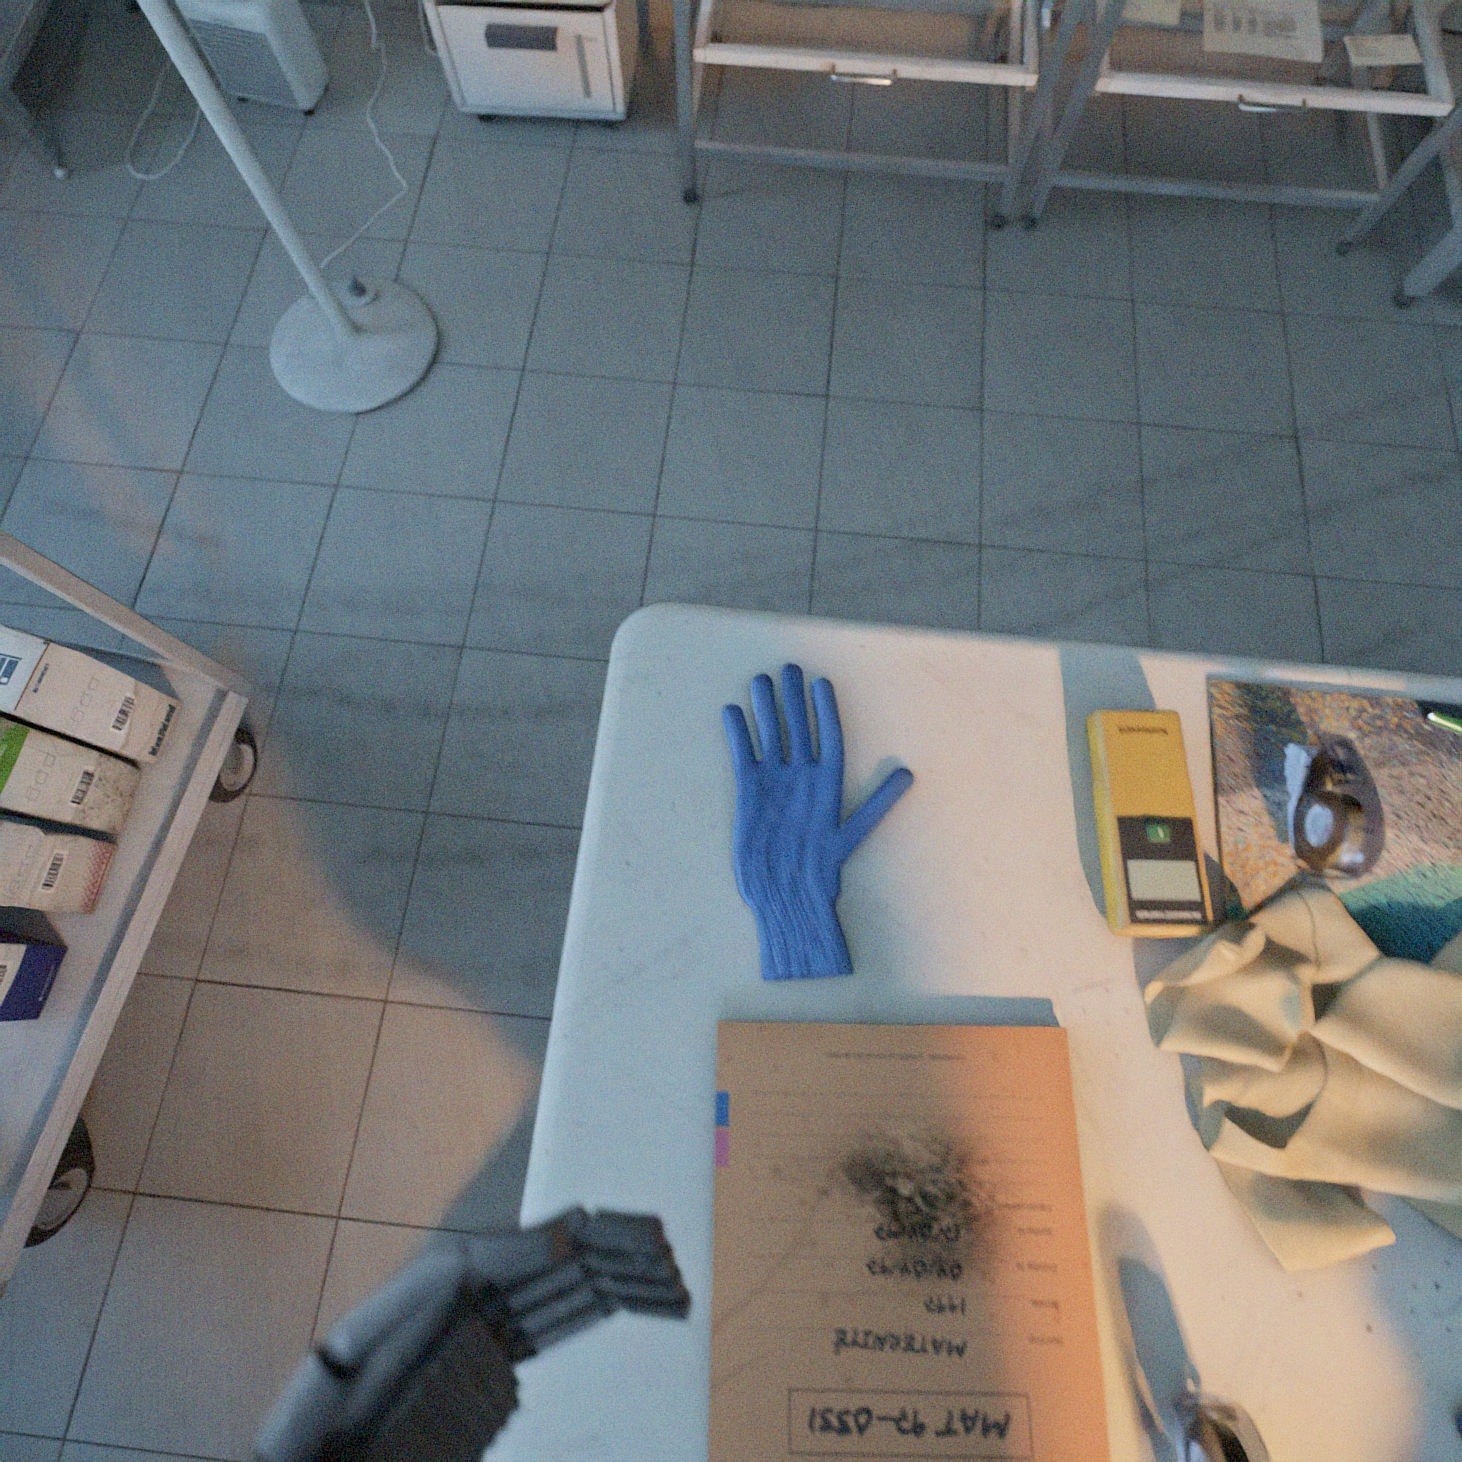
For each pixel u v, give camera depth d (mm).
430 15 1588
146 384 1613
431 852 1339
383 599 1474
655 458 1562
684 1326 511
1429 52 1466
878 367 1624
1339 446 1569
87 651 1260
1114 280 1688
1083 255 1708
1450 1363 505
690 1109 548
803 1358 498
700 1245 524
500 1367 334
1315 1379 503
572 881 1325
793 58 1461
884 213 1742
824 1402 491
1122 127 1815
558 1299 349
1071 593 1477
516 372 1621
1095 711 631
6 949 1029
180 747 1214
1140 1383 502
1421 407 1595
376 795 1367
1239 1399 500
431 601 1473
